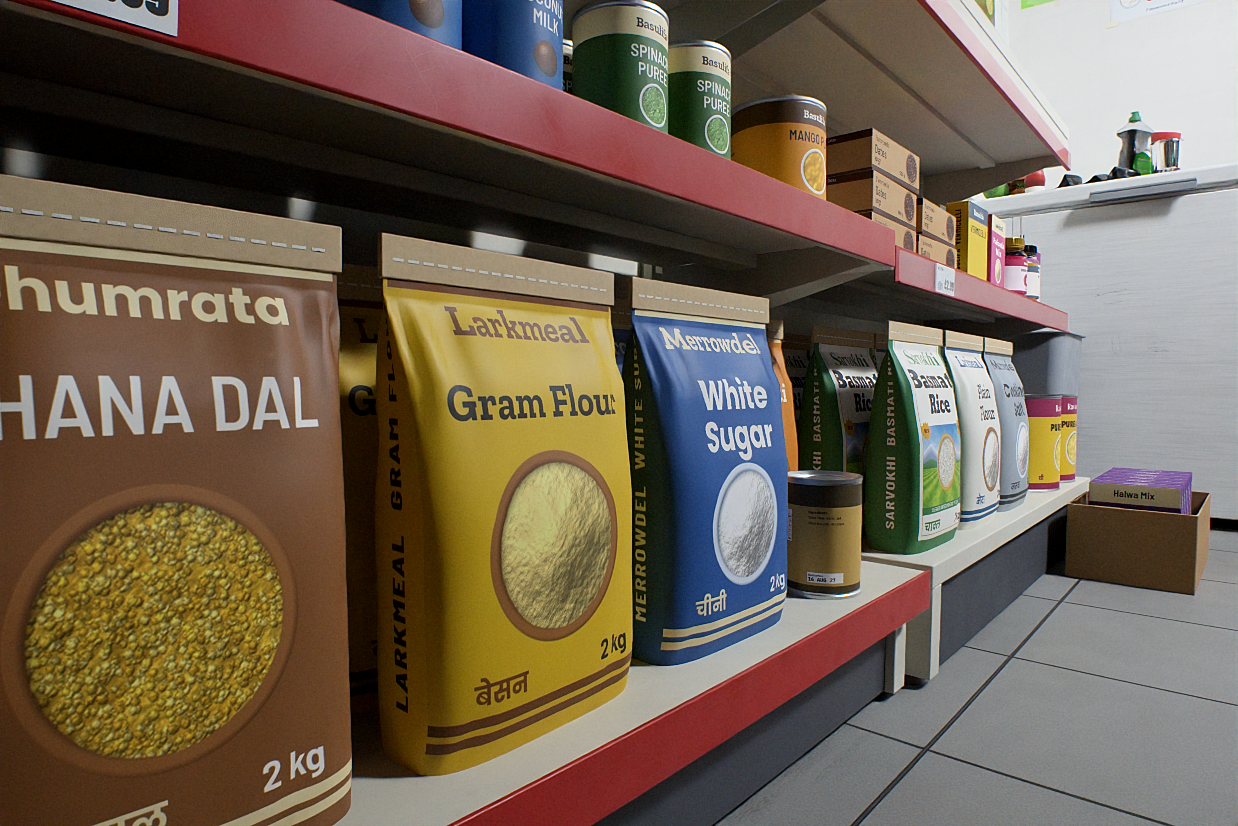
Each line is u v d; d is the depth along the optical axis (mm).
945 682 786
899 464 812
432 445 344
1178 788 560
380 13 361
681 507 485
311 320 318
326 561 297
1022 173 1542
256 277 306
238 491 271
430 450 343
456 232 744
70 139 443
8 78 341
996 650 880
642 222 697
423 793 333
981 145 1454
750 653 513
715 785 512
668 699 438
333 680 300
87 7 232
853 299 1283
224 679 262
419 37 329
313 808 292
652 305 504
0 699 214
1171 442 1632
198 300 286
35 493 225
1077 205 1763
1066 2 2286
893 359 810
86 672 230
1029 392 1596
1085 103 2262
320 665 295
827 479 664
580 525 401
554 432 398
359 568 409
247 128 428
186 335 276
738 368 558
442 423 346
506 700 362
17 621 218
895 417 813
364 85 309
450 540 343
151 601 245
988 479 975
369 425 419
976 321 1552
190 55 267
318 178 482
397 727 360
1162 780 573
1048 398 1276
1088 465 1753
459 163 509
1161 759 607
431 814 316
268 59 279
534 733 385
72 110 362
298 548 285
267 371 288
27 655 219
